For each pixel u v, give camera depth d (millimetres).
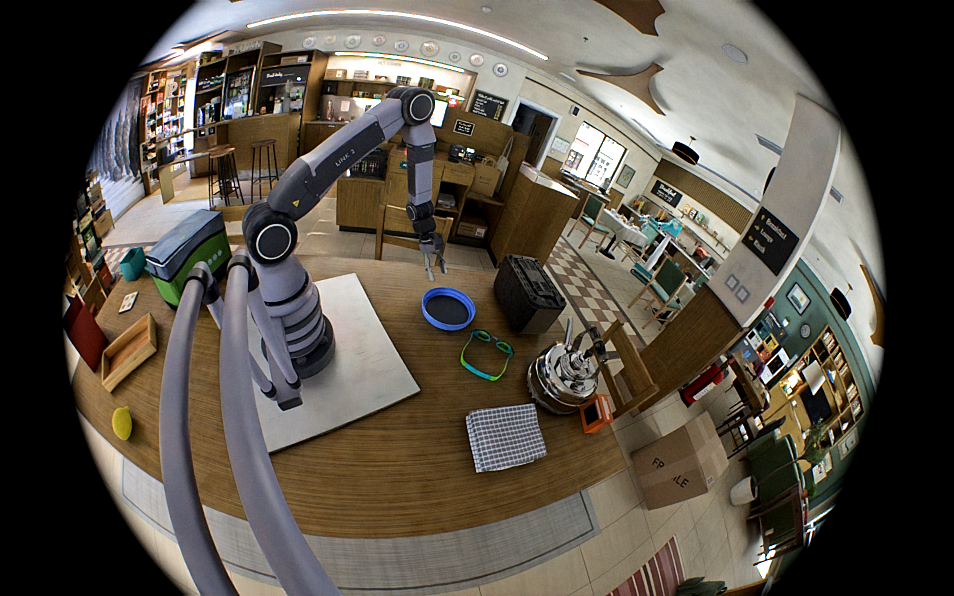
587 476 516
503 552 781
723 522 813
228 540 318
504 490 454
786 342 2010
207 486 194
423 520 362
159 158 979
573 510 1010
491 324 844
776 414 1779
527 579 670
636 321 2815
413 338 701
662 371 1448
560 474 510
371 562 597
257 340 489
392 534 320
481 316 858
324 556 533
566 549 817
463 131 2269
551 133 4368
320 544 572
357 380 534
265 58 1510
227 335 82
